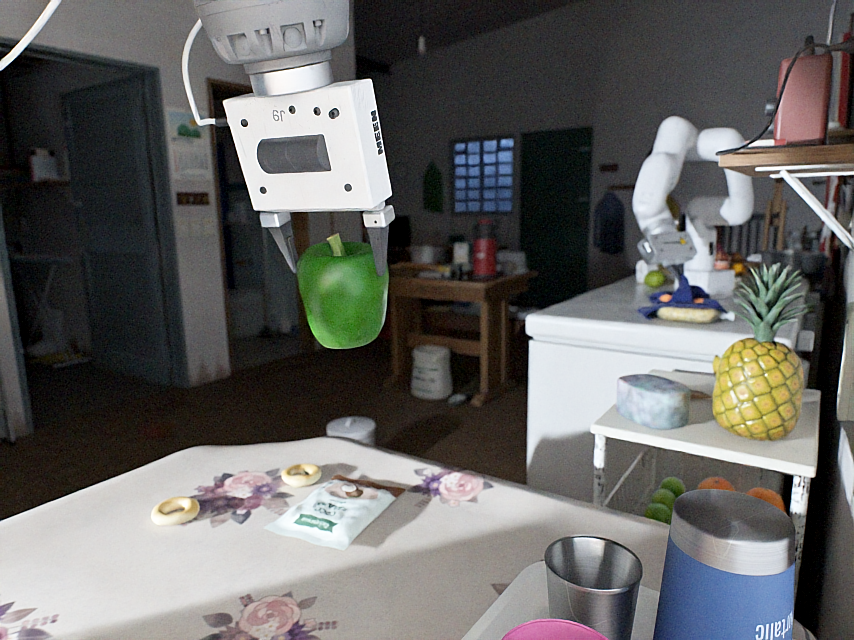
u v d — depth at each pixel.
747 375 0.840
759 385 0.830
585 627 0.407
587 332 1.411
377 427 3.246
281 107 0.418
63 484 2.617
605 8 6.367
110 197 4.083
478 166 7.621
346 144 0.411
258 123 0.433
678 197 6.268
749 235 5.881
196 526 0.734
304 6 0.363
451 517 0.745
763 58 5.628
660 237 1.427
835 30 5.282
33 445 3.069
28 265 5.442
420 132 7.977
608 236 6.664
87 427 3.318
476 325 4.071
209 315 4.130
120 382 4.201
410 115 8.023
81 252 4.394
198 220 3.977
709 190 6.087
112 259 4.197
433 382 3.664
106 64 3.434
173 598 0.597
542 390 1.505
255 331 5.818
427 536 0.703
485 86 7.322
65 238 4.940
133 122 3.782
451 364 4.536
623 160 6.527
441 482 0.826
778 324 0.842
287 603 0.586
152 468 0.876
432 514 0.753
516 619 0.546
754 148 0.769
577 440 1.473
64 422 3.404
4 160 5.367
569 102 6.761
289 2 0.358
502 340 3.746
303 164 0.421
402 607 0.578
